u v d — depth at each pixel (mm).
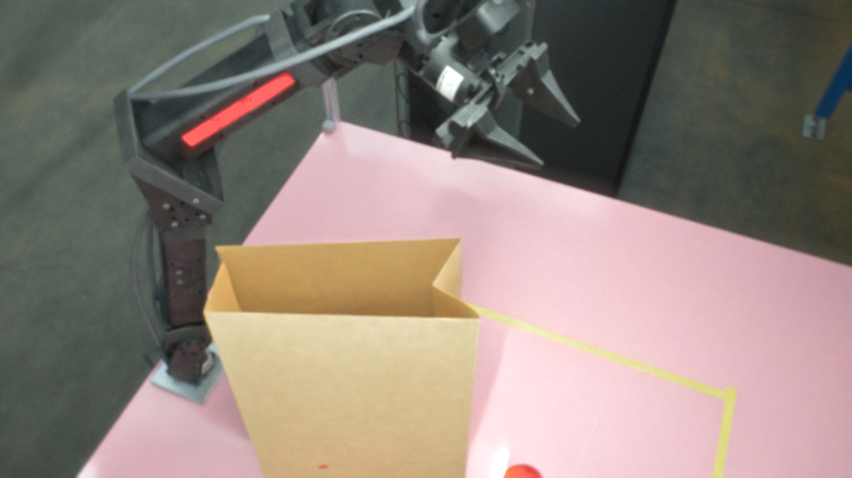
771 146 2543
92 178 2505
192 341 907
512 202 1214
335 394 764
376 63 674
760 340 1041
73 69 2882
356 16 638
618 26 1535
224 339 699
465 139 664
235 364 730
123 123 679
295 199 1227
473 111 653
